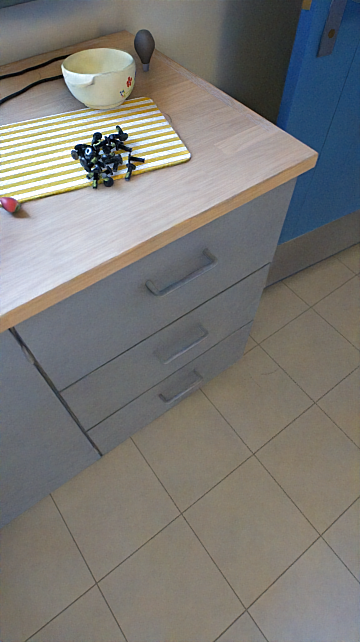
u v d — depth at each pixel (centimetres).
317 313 157.3
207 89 78.9
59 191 60.1
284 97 93.6
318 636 100.4
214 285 82.4
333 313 157.4
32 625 101.1
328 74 91.2
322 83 92.4
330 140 110.5
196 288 78.3
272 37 125.2
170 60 85.9
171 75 82.1
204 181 62.5
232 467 123.9
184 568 108.6
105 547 111.2
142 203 59.4
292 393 138.1
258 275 93.3
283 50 132.1
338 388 139.3
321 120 102.2
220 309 93.4
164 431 130.1
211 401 136.1
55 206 58.8
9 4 71.3
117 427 106.6
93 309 61.7
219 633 100.6
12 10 79.0
